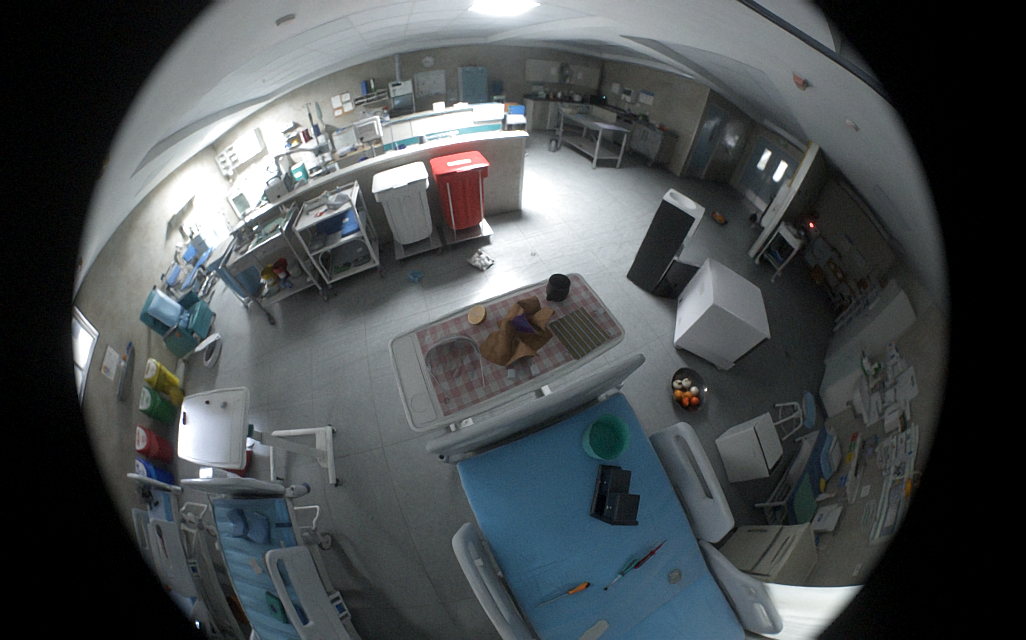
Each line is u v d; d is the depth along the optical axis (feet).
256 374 5.353
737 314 4.513
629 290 7.603
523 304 3.195
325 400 5.266
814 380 5.502
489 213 9.493
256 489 2.022
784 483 3.332
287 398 5.125
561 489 2.880
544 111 16.399
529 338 3.117
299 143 11.445
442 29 6.461
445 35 8.073
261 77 3.004
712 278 5.124
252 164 10.017
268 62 2.211
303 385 5.408
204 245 6.915
